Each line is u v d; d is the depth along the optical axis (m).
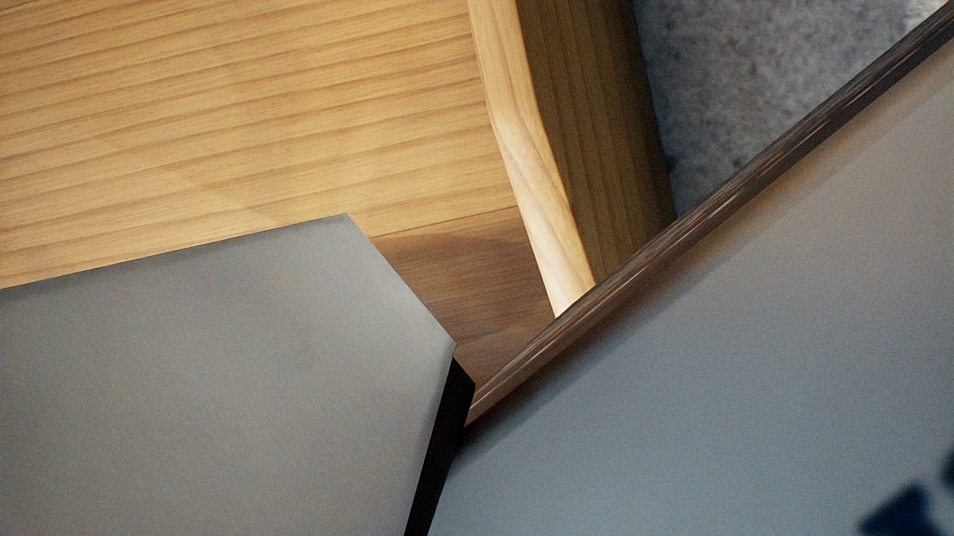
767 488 0.089
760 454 0.089
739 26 0.486
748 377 0.089
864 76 0.184
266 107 0.522
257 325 0.076
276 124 0.521
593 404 0.089
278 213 0.523
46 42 0.544
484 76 0.442
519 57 0.439
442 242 0.507
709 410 0.089
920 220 0.087
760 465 0.089
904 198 0.087
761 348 0.088
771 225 0.088
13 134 0.550
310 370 0.078
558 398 0.089
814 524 0.089
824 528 0.089
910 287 0.088
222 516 0.064
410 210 0.509
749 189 0.110
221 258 0.078
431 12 0.504
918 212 0.087
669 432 0.089
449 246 0.506
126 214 0.539
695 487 0.089
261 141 0.523
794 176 0.089
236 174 0.526
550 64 0.447
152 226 0.536
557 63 0.450
